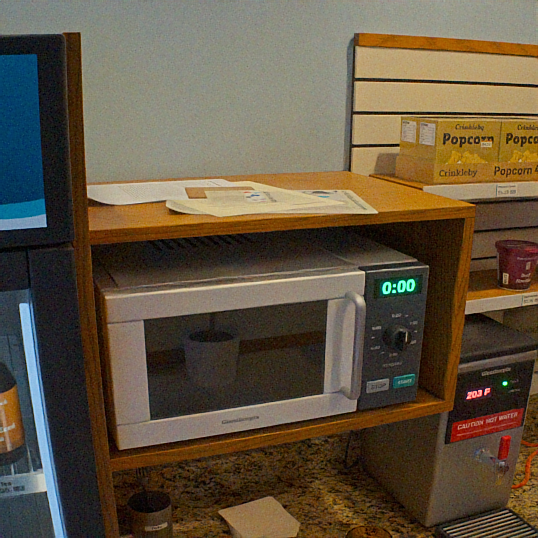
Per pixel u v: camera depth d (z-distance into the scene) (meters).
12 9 1.153
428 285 1.226
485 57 1.506
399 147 1.498
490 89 1.536
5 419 0.777
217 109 1.347
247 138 1.388
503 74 1.537
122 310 0.948
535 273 1.656
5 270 0.624
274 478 1.635
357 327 1.048
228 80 1.337
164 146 1.332
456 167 1.364
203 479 1.563
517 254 1.478
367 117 1.447
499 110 1.562
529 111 1.594
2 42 0.563
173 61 1.287
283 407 1.093
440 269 1.188
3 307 1.223
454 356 1.190
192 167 1.365
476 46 1.485
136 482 1.501
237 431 1.078
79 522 0.732
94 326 0.730
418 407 1.196
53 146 0.606
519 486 1.596
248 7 1.305
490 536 1.383
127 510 1.507
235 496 1.575
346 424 1.149
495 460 1.354
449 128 1.335
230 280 1.018
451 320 1.174
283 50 1.357
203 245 1.216
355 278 1.068
